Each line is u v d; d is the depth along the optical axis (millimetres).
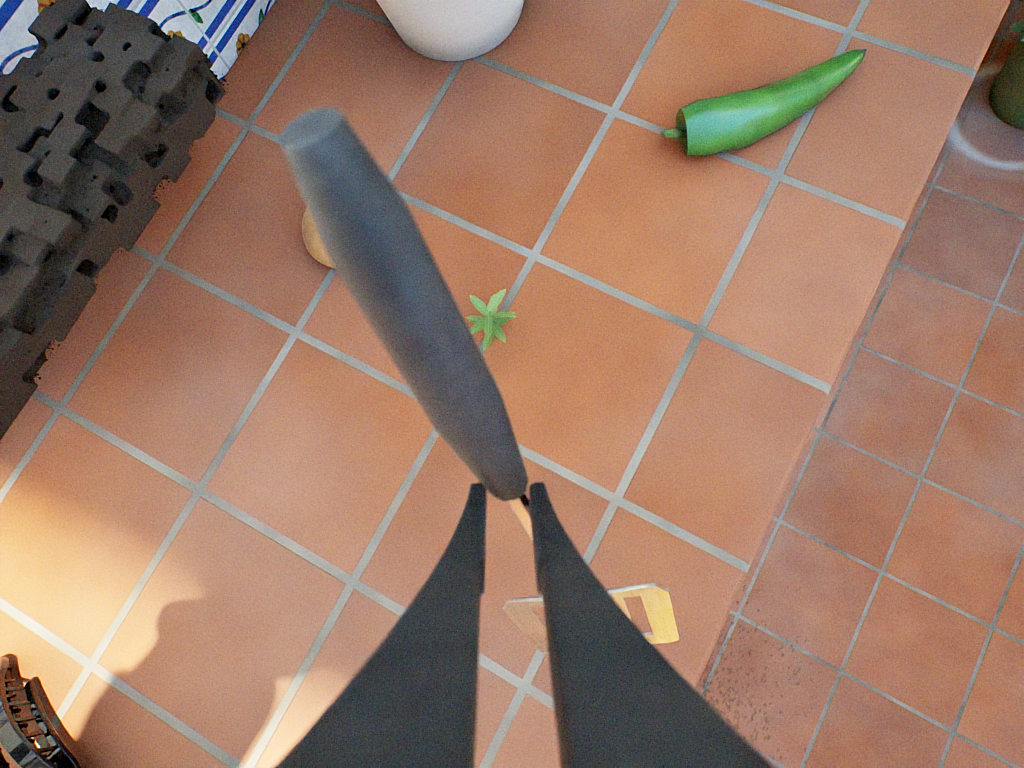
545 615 145
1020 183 1384
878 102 510
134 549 488
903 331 1337
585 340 490
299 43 579
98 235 363
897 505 1262
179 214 551
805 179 501
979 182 1393
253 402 505
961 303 1339
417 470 480
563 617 131
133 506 496
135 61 364
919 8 524
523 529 462
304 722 447
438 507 472
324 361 507
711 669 1229
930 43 517
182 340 524
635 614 442
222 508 488
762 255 491
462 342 133
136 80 370
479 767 430
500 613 451
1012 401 1285
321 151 97
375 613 459
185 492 494
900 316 1345
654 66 537
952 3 522
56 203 355
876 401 1311
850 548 1253
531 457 473
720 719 105
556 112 537
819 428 1310
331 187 100
